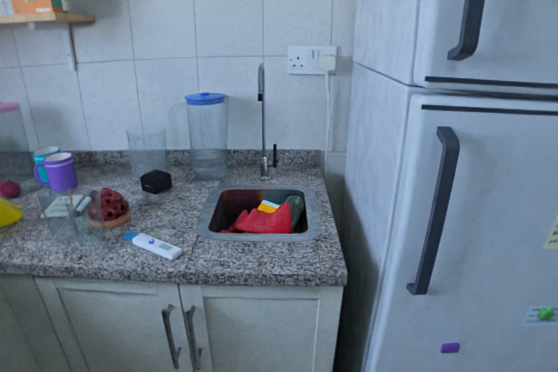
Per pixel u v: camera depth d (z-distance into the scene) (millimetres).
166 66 1056
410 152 552
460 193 567
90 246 721
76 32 1012
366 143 852
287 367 797
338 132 1132
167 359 798
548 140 524
